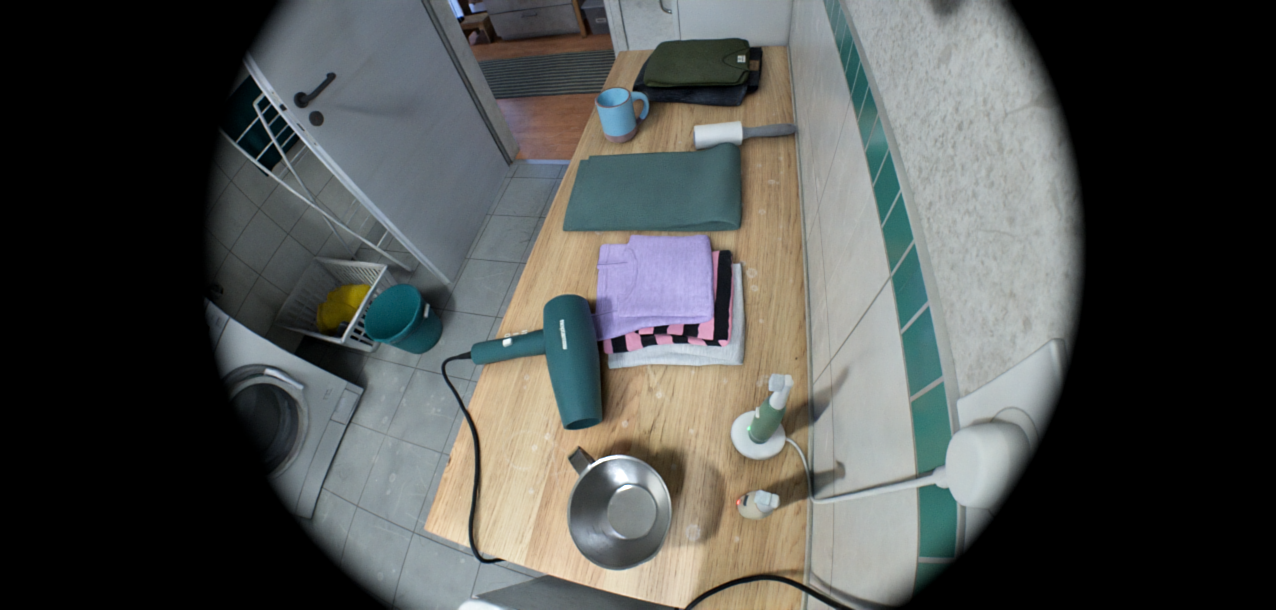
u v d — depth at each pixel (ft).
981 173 0.630
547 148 7.974
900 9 0.989
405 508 4.265
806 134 2.431
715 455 1.656
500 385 1.995
